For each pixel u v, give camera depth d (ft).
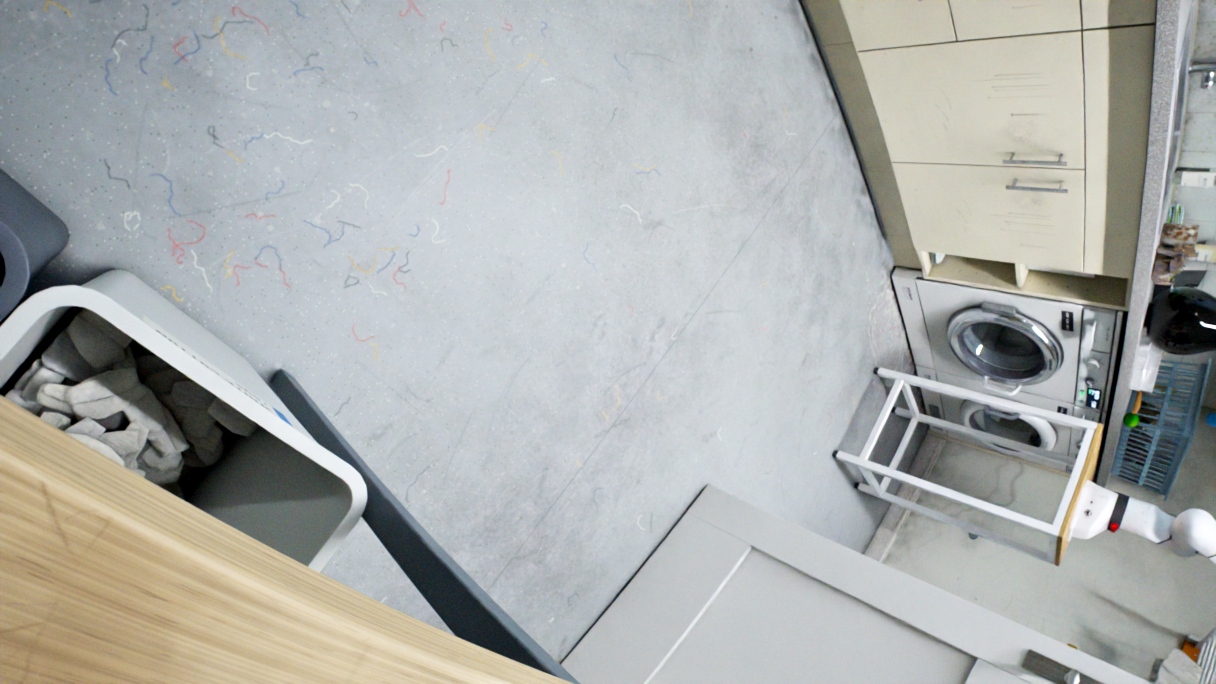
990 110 4.526
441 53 3.108
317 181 2.856
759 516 5.056
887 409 7.124
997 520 8.169
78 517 0.325
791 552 4.662
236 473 2.235
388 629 0.522
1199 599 6.083
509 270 3.739
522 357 3.947
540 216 3.795
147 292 2.153
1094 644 6.465
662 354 4.805
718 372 5.329
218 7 2.348
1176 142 4.759
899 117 5.214
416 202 3.240
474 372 3.735
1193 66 4.299
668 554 5.200
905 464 9.301
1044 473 8.178
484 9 3.198
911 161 5.546
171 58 2.281
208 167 2.499
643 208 4.341
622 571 5.101
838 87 5.623
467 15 3.143
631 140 4.127
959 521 6.845
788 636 4.201
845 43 5.140
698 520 5.323
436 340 3.516
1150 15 3.180
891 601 3.977
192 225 2.512
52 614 0.322
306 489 1.871
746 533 4.993
